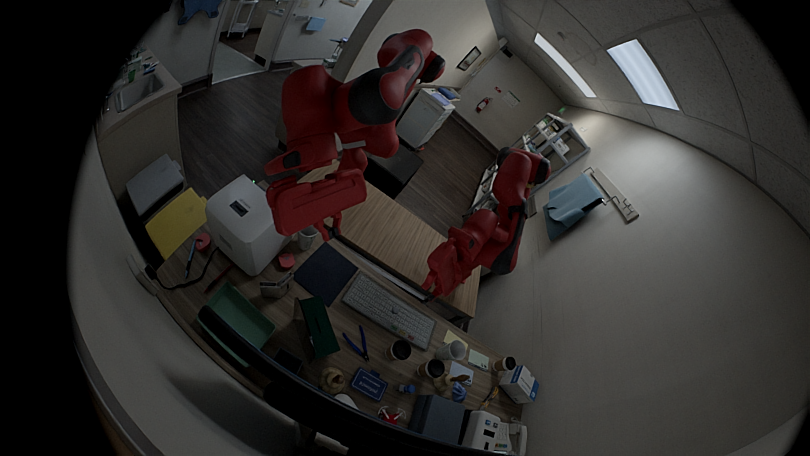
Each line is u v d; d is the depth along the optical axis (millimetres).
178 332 228
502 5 1468
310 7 1258
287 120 240
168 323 201
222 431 93
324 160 295
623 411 585
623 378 676
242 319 450
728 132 375
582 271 1253
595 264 1191
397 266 942
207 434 69
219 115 1106
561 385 905
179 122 735
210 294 402
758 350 212
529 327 1348
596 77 1515
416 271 999
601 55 1048
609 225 1253
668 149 1011
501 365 946
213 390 163
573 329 1062
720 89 256
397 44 320
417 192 2556
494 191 689
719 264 498
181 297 324
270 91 1661
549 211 1823
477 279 1260
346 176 362
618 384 678
